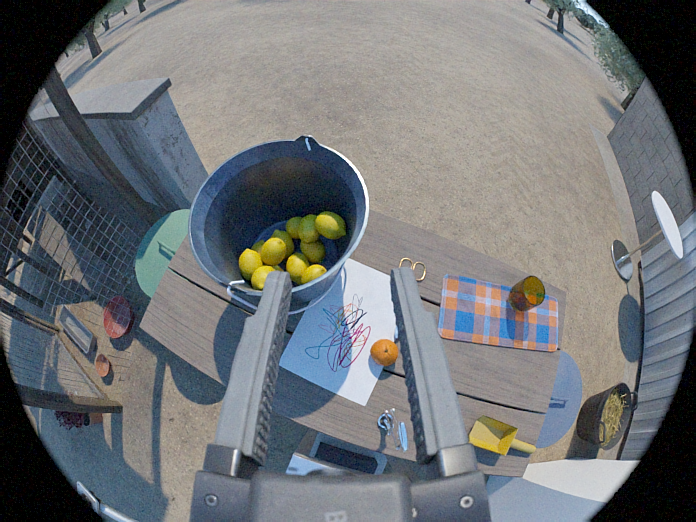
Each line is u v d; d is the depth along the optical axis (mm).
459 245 709
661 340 1008
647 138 1477
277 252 577
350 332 616
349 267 676
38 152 941
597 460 799
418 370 96
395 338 612
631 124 1786
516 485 814
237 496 51
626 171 2030
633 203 1886
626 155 2002
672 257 1066
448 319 628
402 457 504
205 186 483
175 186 1237
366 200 467
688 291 772
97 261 1413
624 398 967
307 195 641
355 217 509
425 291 658
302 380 571
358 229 463
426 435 75
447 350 603
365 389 567
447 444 71
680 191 982
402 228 723
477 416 538
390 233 716
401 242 707
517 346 600
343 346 603
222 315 620
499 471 474
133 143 970
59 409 606
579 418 1132
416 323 114
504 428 510
